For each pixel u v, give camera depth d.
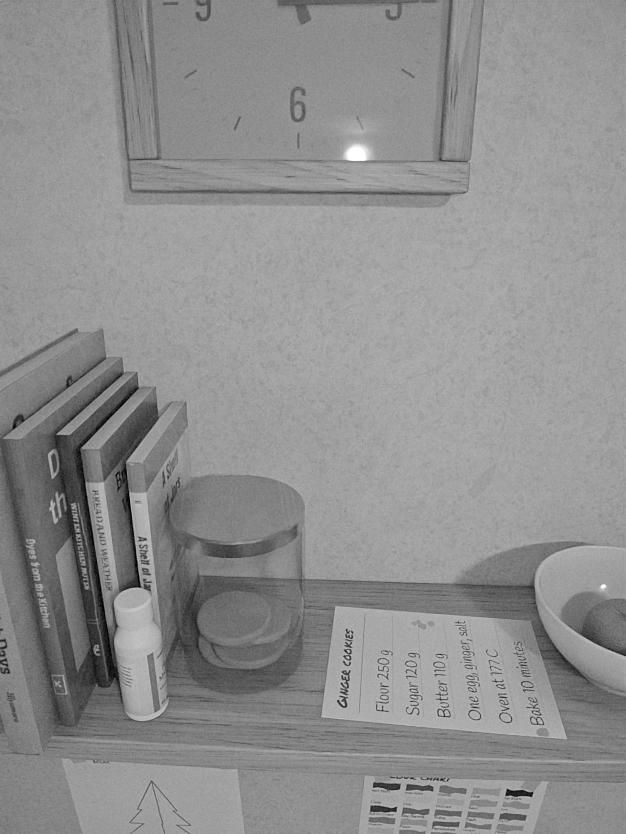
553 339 0.507
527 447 0.543
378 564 0.596
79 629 0.438
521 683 0.474
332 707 0.452
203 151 0.446
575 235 0.476
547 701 0.457
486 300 0.498
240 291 0.504
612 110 0.442
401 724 0.438
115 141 0.466
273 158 0.446
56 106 0.459
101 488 0.411
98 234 0.493
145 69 0.415
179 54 0.423
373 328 0.511
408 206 0.474
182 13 0.413
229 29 0.416
